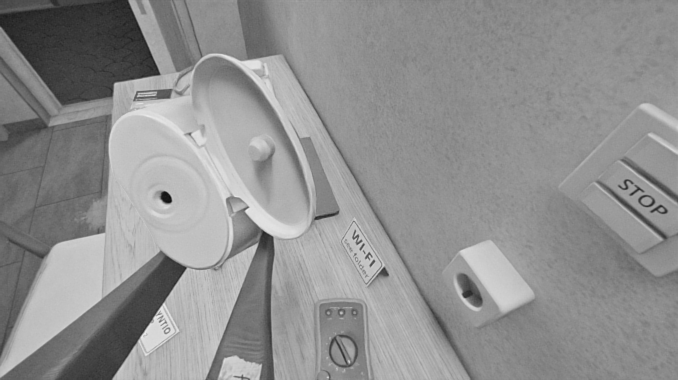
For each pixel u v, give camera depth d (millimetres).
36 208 1526
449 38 322
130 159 109
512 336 356
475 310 341
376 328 497
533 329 323
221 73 97
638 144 186
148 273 113
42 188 1604
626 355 240
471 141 333
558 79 231
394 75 439
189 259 115
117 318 95
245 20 1660
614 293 235
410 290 536
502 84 278
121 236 591
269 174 103
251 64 837
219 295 525
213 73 98
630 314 229
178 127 107
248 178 109
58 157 1741
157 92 876
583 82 216
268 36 1200
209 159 108
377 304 520
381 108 502
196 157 107
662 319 210
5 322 1197
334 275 551
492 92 290
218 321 499
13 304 1239
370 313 511
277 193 105
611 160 205
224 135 107
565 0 213
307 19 722
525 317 329
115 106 836
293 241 591
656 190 184
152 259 122
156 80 915
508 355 372
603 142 207
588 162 219
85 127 1901
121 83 902
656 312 212
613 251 228
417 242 511
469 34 297
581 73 216
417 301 525
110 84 2186
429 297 524
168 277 125
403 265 565
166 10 1409
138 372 453
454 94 338
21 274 1317
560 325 290
